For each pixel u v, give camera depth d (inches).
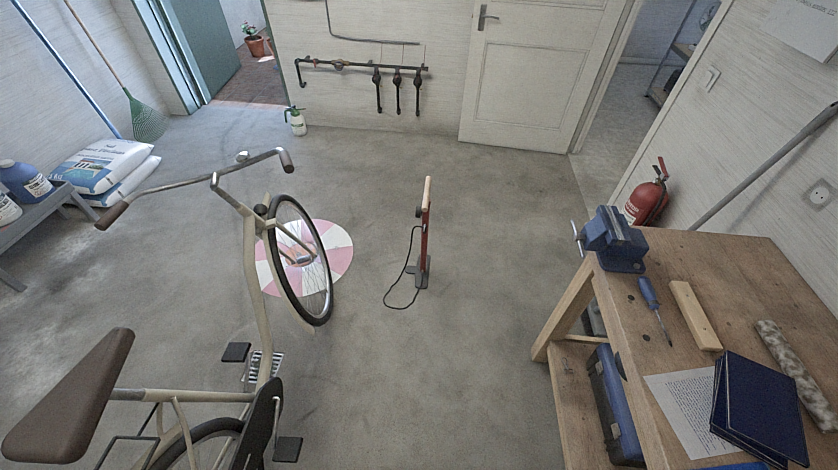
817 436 28.38
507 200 102.03
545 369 67.40
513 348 70.20
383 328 72.42
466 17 98.24
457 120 121.60
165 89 123.85
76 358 66.23
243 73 158.34
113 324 71.28
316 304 75.92
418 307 76.15
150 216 93.16
